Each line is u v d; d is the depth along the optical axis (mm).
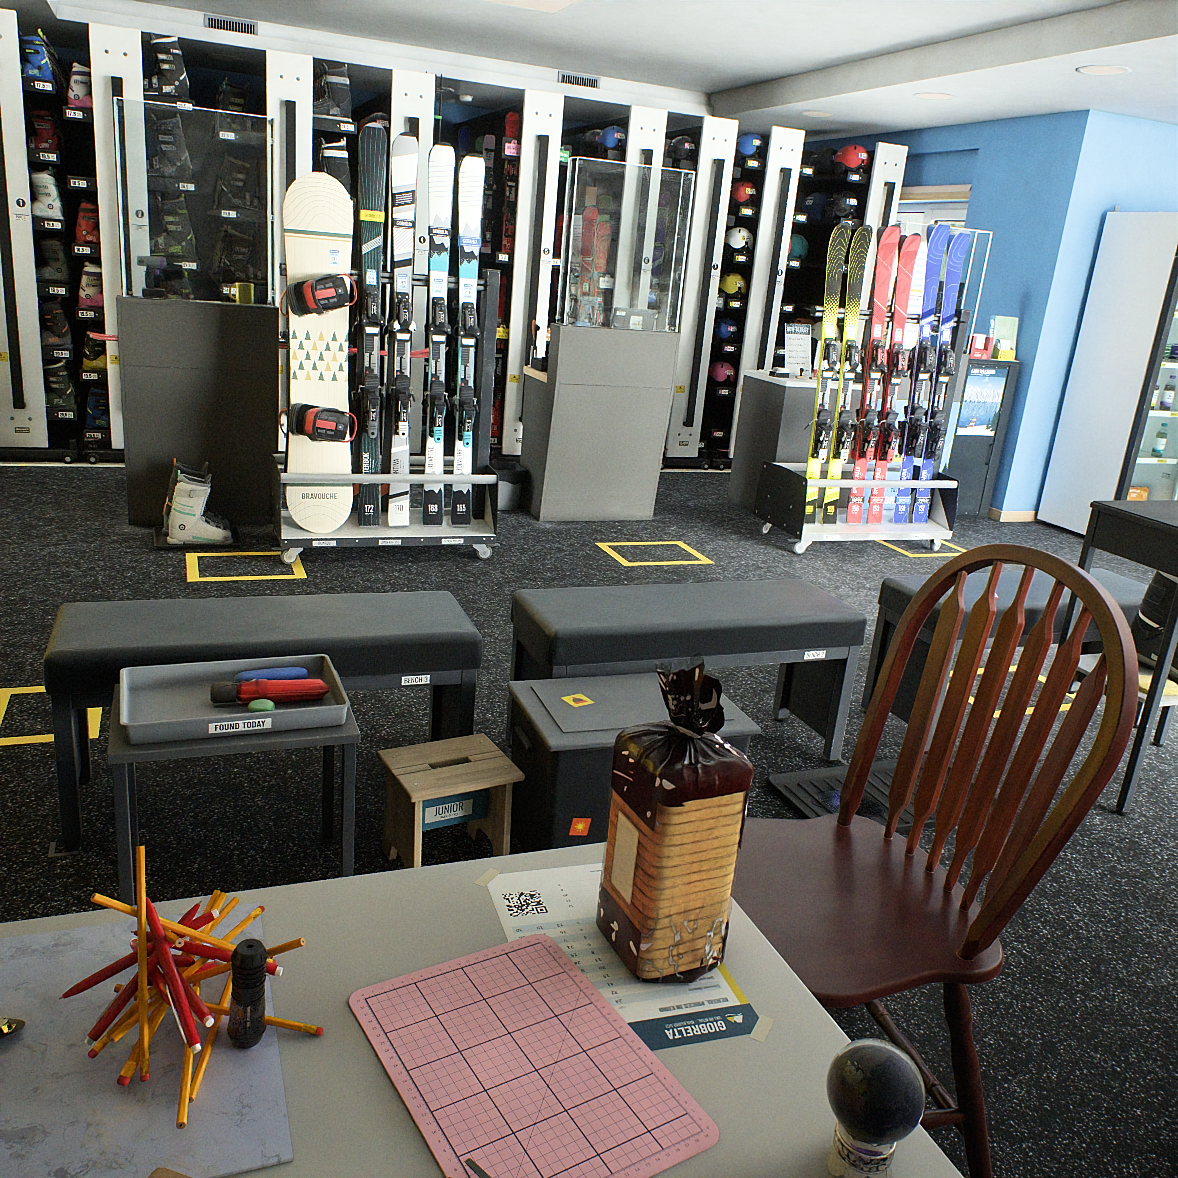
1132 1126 1880
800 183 8123
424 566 4722
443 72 6971
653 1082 899
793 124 7692
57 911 2188
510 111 6875
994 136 6681
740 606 2976
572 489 5676
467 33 6336
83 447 6446
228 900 1093
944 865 2672
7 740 2862
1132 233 6047
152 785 2705
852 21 5166
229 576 4350
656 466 5797
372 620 2604
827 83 6379
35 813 2533
